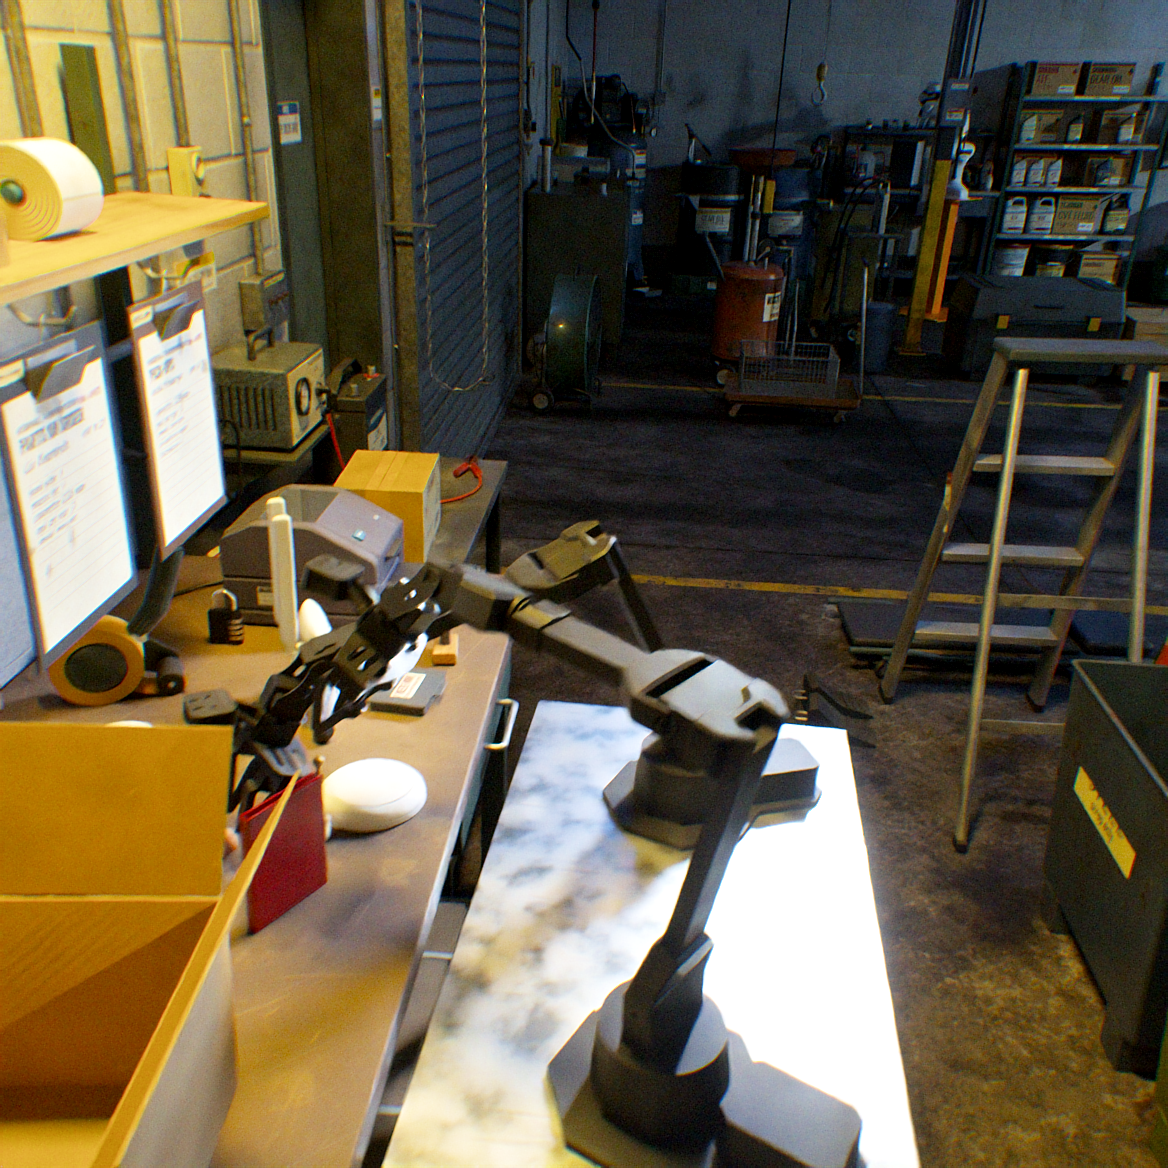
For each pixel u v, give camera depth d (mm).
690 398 6944
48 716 1620
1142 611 2871
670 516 5062
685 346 8269
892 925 2670
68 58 1762
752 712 951
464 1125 1109
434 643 1813
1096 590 4509
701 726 916
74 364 1228
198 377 1587
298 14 3358
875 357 7732
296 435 2311
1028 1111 2231
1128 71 9658
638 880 1440
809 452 6028
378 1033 1122
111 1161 631
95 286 1912
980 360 7509
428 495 2279
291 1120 1033
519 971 1290
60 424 1238
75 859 986
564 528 4870
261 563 1847
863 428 6486
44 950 1001
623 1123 1100
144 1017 1031
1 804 988
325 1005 1152
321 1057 1095
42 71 1744
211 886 987
